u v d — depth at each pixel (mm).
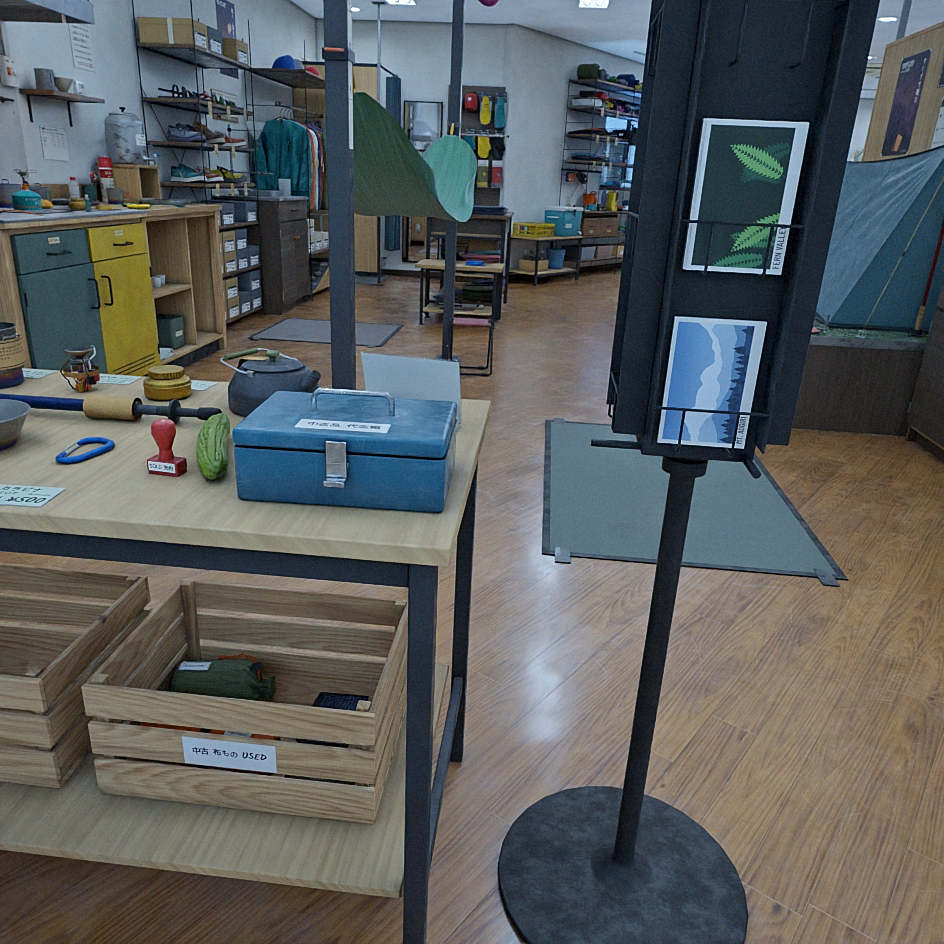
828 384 3604
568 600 2079
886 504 2831
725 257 814
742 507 2733
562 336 5637
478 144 7899
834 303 3847
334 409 887
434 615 807
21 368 1231
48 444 977
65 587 1322
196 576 2112
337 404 906
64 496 829
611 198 9234
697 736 1586
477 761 1490
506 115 7832
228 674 1228
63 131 3916
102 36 4188
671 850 1284
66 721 1102
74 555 827
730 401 876
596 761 1504
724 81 767
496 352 5015
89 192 4048
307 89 7191
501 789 1424
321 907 1180
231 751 1037
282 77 6427
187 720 1026
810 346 3550
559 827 1322
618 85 8610
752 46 754
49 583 1323
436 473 811
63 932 1123
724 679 1775
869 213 4041
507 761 1493
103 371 3405
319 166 6532
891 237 3623
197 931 1134
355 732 1004
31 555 2182
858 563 2366
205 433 937
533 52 7866
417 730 857
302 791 1050
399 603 1250
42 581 1323
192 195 5381
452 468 925
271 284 5880
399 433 815
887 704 1714
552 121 8428
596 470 3020
